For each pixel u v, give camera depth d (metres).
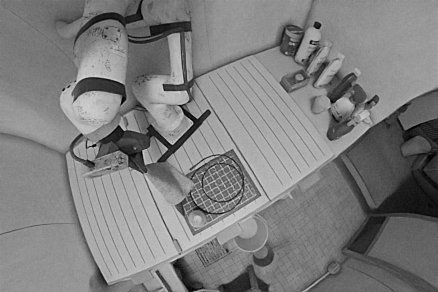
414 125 1.046
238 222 0.551
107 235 0.533
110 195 0.581
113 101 0.200
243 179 0.586
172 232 0.542
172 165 0.609
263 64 0.786
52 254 0.332
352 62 0.630
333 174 1.152
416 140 0.964
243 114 0.680
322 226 1.038
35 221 0.333
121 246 0.522
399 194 1.061
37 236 0.320
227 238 0.536
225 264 0.981
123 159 0.240
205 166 0.611
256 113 0.681
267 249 1.001
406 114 1.096
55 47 0.276
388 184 1.092
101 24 0.151
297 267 0.958
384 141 1.231
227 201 0.567
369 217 0.985
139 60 0.522
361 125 0.678
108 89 0.181
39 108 0.370
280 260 0.980
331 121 0.683
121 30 0.177
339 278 0.794
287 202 1.099
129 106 0.689
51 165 0.520
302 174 0.599
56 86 0.371
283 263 0.972
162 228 0.546
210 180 0.594
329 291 0.737
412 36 0.337
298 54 0.743
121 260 0.505
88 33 0.146
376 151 1.190
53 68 0.314
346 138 0.657
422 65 0.344
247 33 0.662
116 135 0.270
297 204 1.093
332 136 0.622
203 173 0.603
